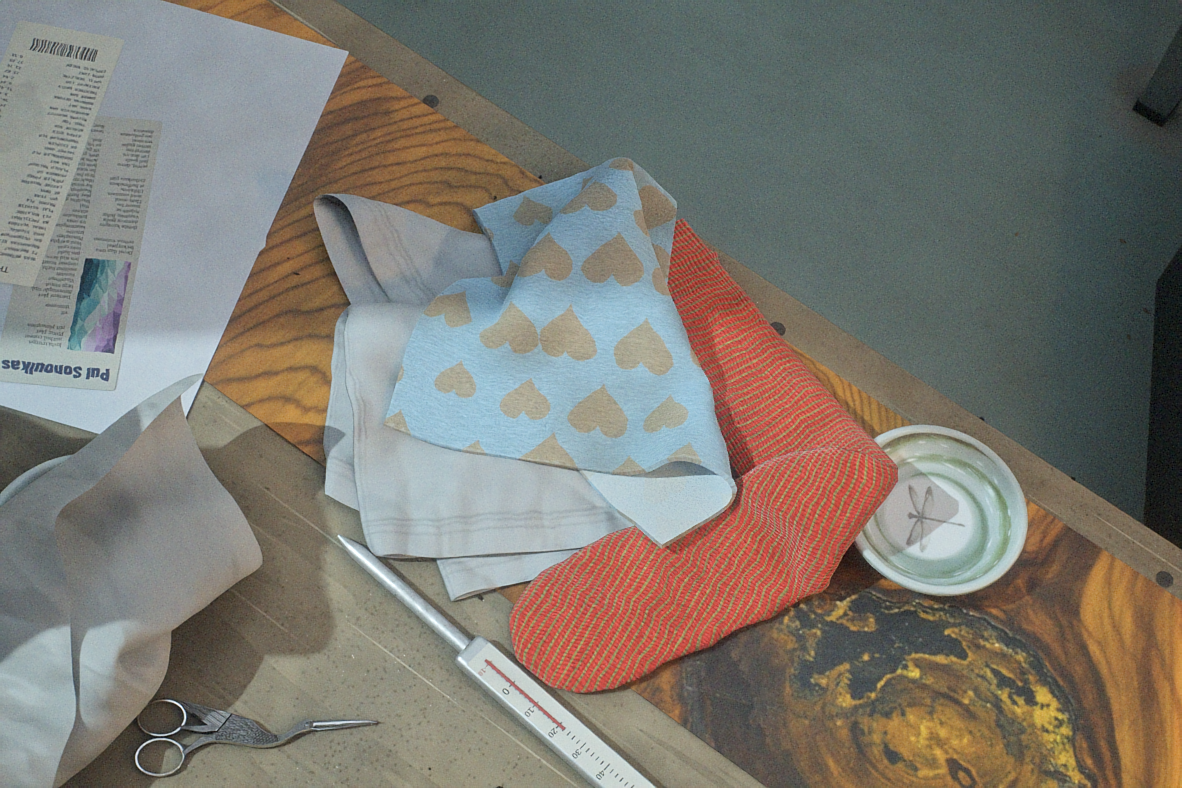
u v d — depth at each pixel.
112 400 0.956
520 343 0.959
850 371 1.008
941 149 2.233
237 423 0.958
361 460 0.943
